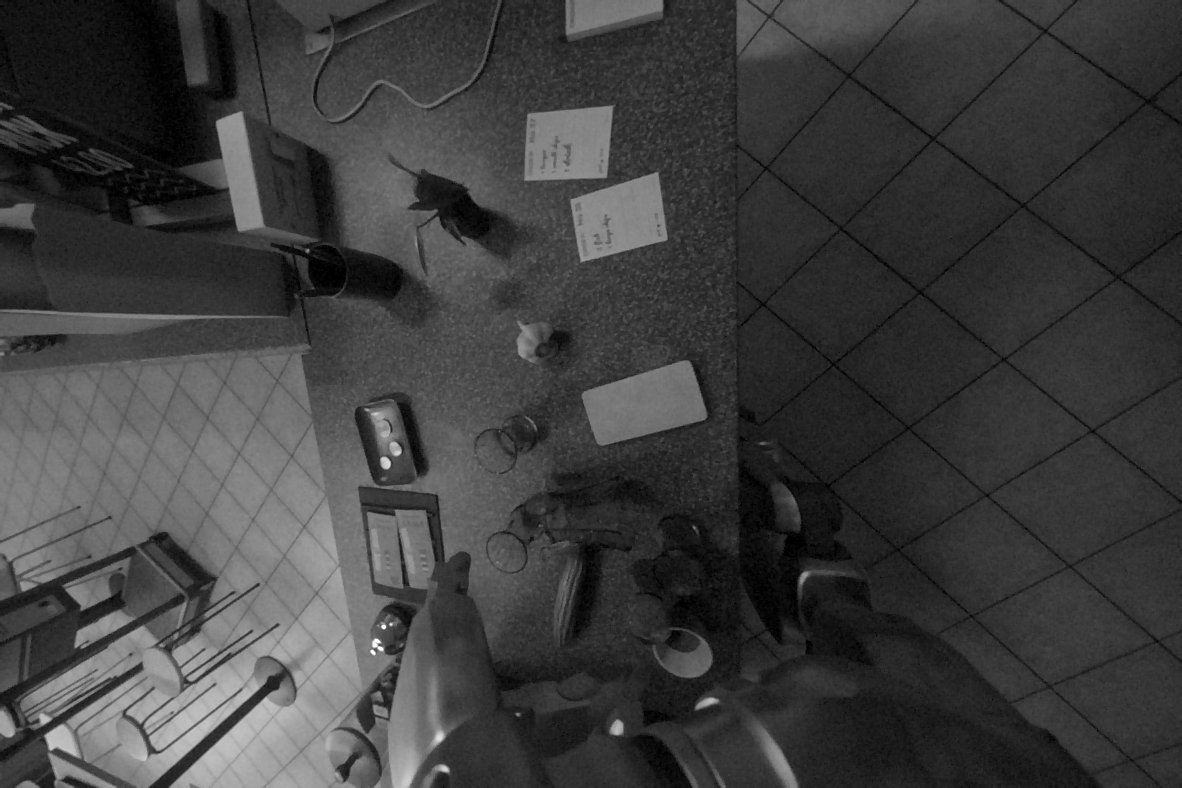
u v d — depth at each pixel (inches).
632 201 16.85
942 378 42.04
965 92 37.57
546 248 18.44
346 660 81.95
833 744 5.91
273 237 20.99
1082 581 41.36
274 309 23.44
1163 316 36.08
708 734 6.00
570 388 19.30
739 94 43.23
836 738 5.98
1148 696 41.33
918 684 13.27
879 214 41.25
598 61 16.34
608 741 5.92
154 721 114.56
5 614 70.30
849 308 43.54
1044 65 35.64
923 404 42.97
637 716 12.25
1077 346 38.26
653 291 17.27
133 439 92.20
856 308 43.34
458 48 18.07
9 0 18.60
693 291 16.76
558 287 18.59
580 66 16.59
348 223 21.69
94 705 125.84
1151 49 33.51
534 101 17.43
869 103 39.93
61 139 18.17
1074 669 42.92
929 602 46.19
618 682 8.73
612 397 18.19
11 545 124.12
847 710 6.42
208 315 19.96
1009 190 37.82
